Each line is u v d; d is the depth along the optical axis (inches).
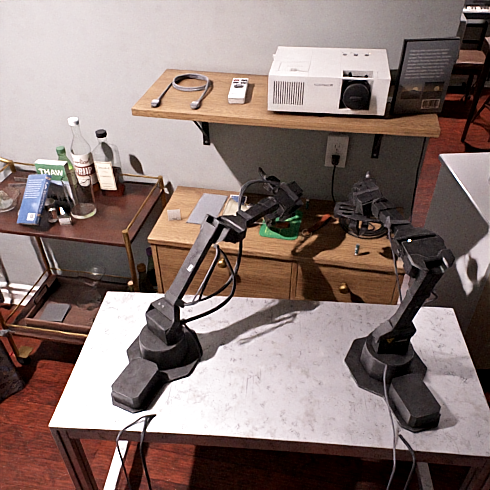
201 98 57.17
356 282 63.91
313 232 66.39
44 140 76.51
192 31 61.98
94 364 54.75
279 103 52.90
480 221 69.20
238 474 73.07
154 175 76.39
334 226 67.60
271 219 63.11
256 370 53.73
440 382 52.48
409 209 71.30
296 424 48.74
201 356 55.22
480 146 151.16
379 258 62.16
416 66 50.17
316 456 75.06
